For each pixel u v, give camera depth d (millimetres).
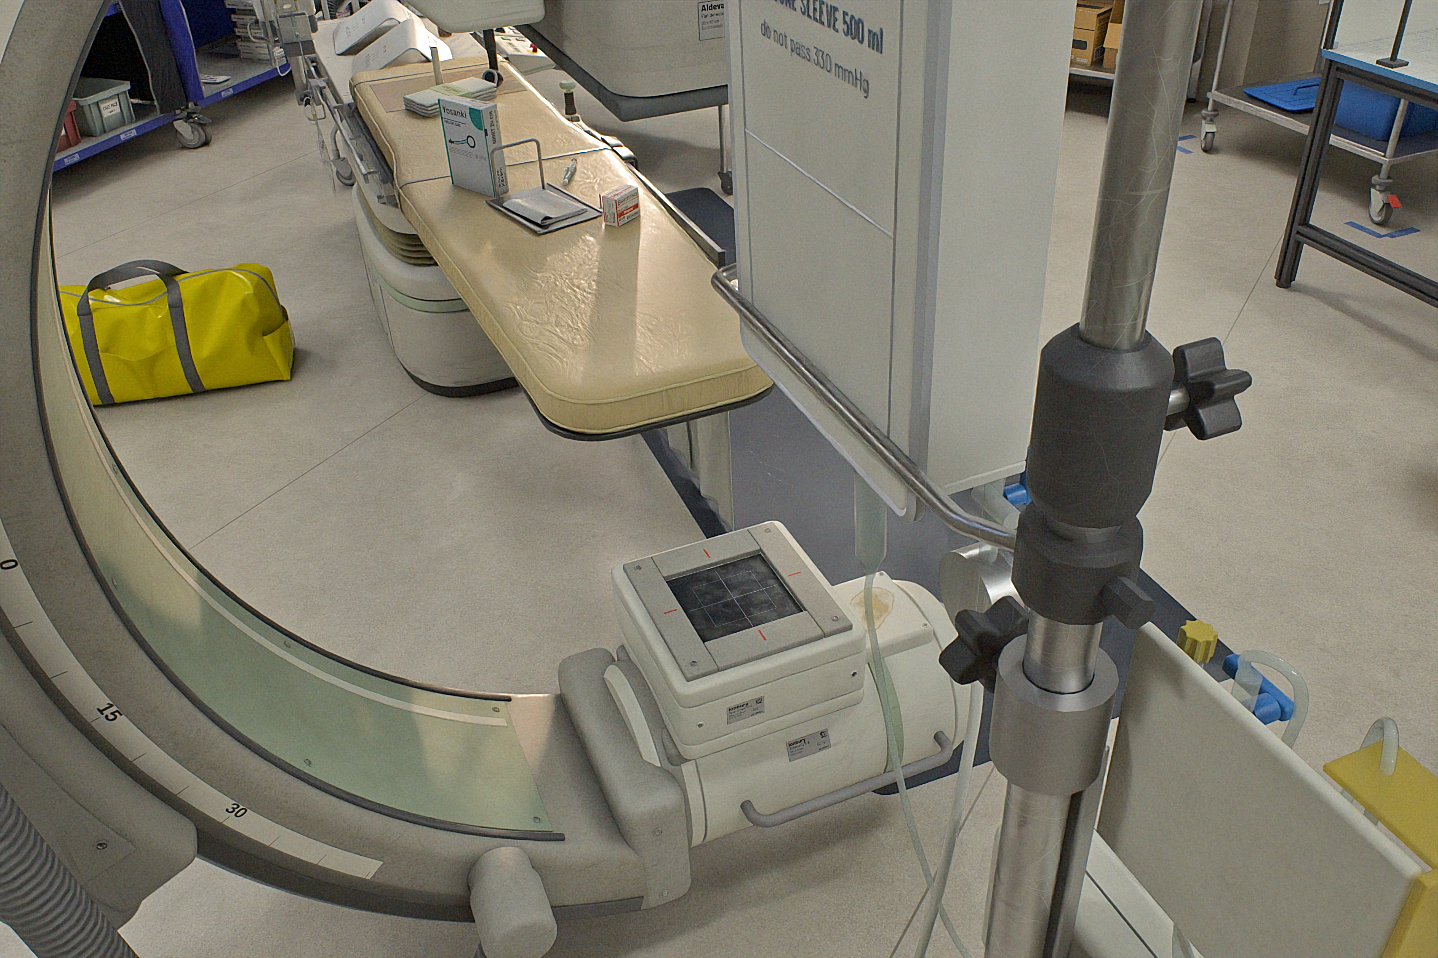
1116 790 453
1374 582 2740
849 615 1895
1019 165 428
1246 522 2943
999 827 585
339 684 1837
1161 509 3001
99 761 1357
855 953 2016
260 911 2134
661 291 2175
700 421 2943
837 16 425
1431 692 2452
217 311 3579
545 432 3421
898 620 2054
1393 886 334
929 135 390
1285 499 3014
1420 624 2619
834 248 478
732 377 1948
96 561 1329
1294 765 360
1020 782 453
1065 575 395
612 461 3283
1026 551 403
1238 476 3104
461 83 3185
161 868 1422
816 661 1842
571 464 3279
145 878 1420
